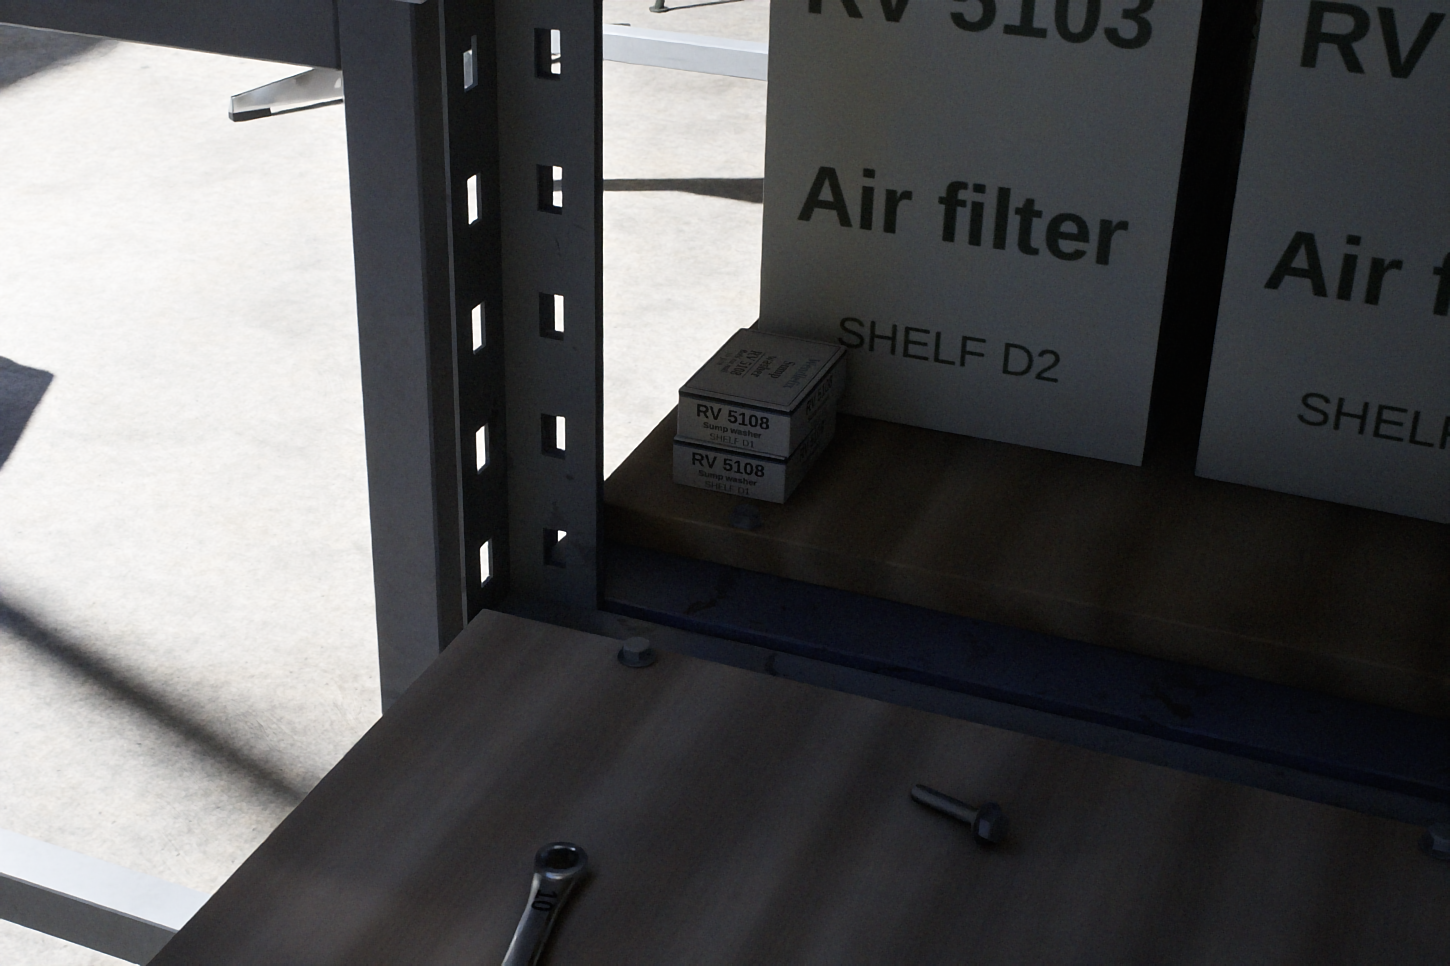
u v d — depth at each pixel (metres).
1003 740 0.747
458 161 0.759
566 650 0.801
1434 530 0.874
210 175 2.784
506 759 0.740
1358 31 0.809
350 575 1.884
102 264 2.521
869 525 0.882
